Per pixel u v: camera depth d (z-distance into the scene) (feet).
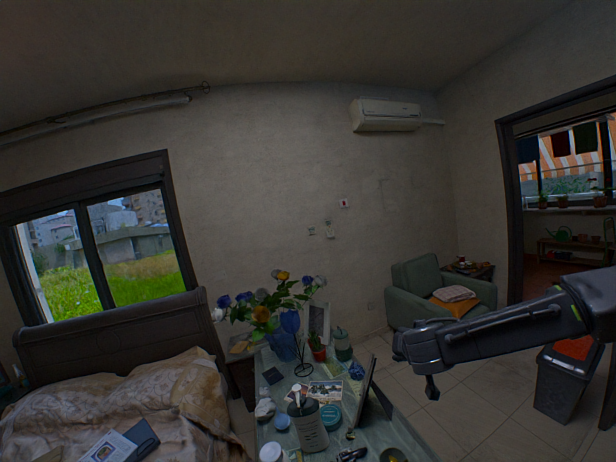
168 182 4.866
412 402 4.242
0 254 3.448
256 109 5.399
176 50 3.415
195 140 4.997
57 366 3.696
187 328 4.806
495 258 6.703
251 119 5.389
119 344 4.273
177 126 4.808
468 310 5.074
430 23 3.768
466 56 5.006
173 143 4.827
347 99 6.192
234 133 5.292
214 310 2.713
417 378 4.917
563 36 3.099
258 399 2.514
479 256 7.351
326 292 6.514
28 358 3.441
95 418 2.764
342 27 3.799
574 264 7.941
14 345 3.279
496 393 3.742
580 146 5.808
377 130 6.536
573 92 3.371
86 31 2.244
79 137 3.996
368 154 6.570
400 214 7.133
